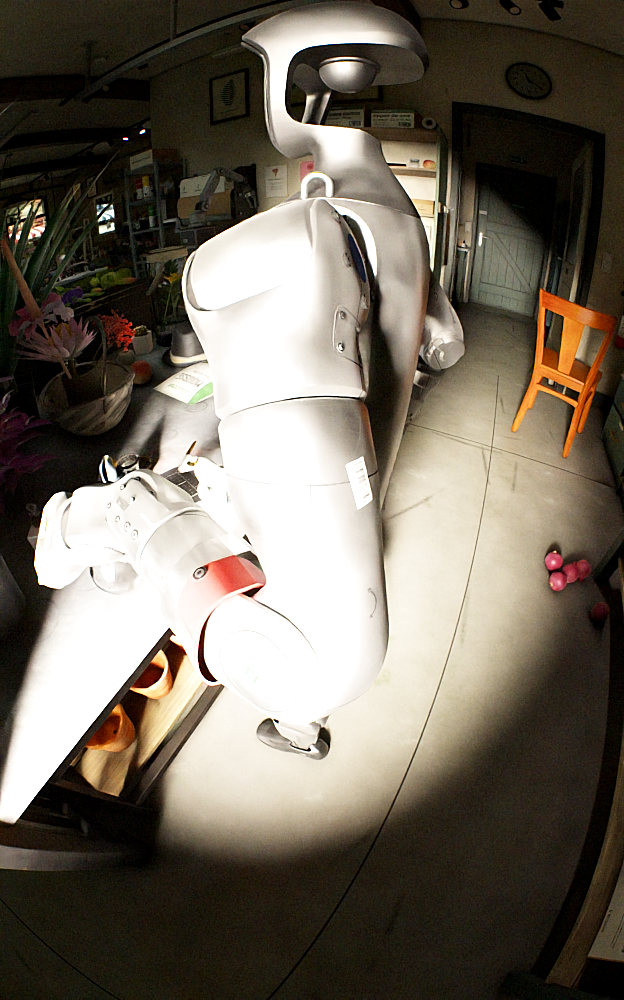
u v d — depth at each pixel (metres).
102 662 0.457
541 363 1.805
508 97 1.317
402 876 0.585
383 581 0.159
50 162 3.817
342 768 0.844
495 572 1.328
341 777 0.824
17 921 0.308
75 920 0.392
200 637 0.176
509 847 0.591
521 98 1.275
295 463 0.138
